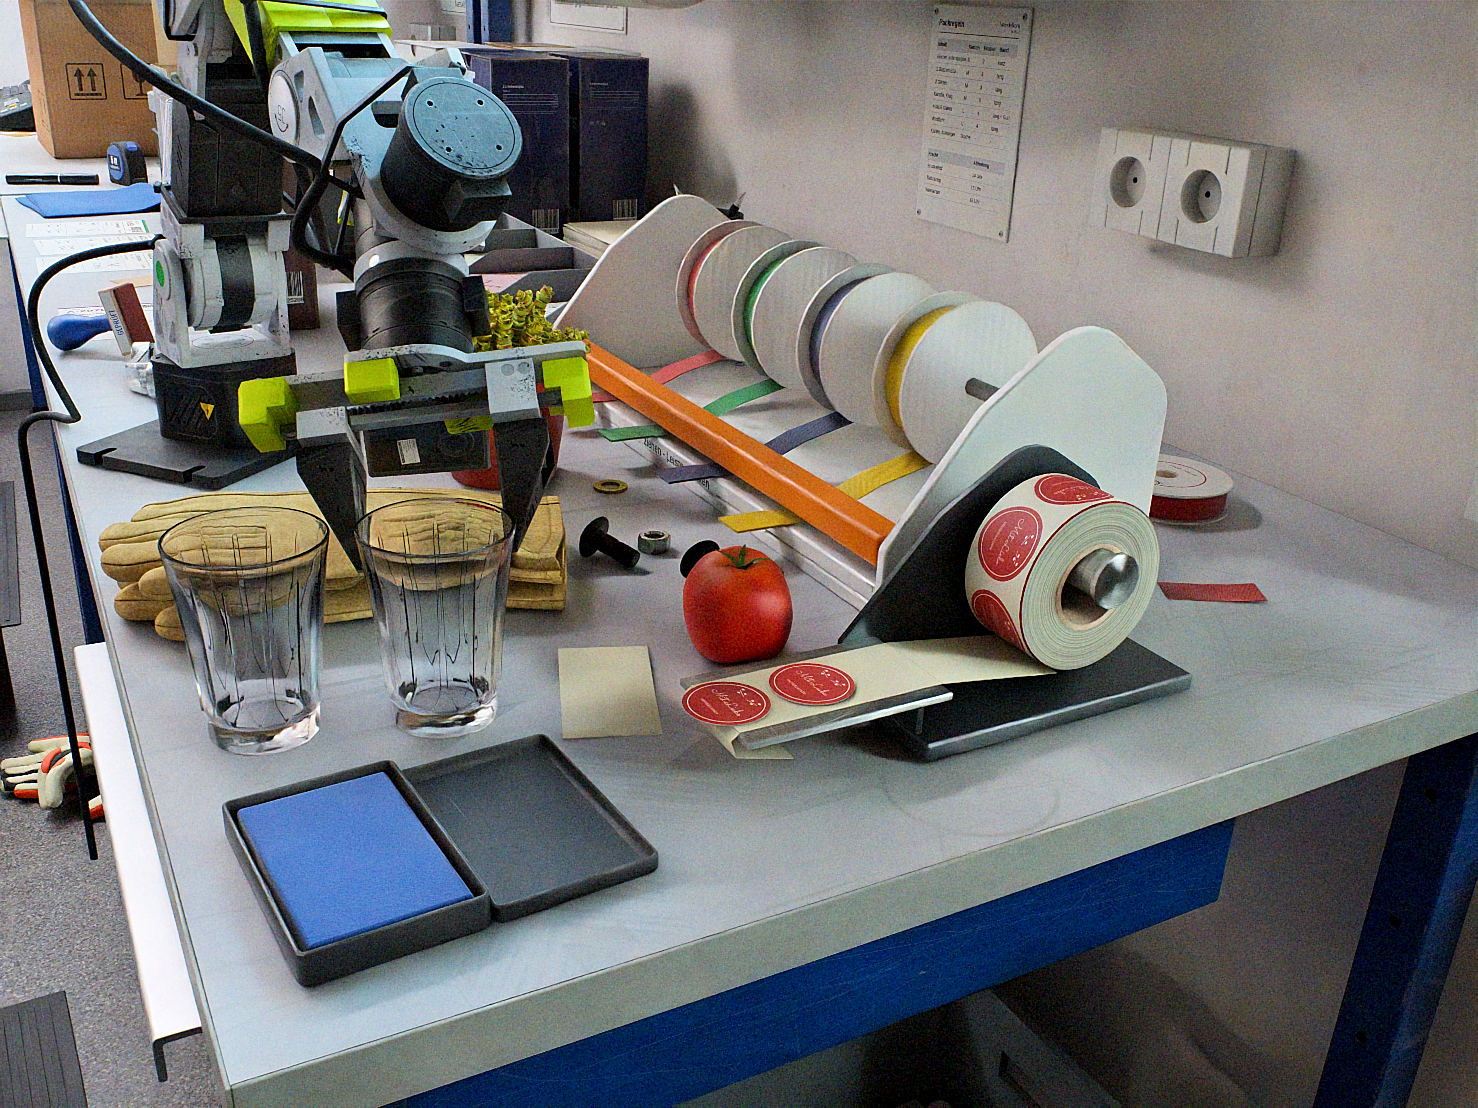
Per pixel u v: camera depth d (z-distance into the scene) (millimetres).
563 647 723
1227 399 1084
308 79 652
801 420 1087
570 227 1666
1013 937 768
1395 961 906
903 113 1400
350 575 715
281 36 697
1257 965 1147
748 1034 689
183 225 885
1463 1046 980
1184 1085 1249
